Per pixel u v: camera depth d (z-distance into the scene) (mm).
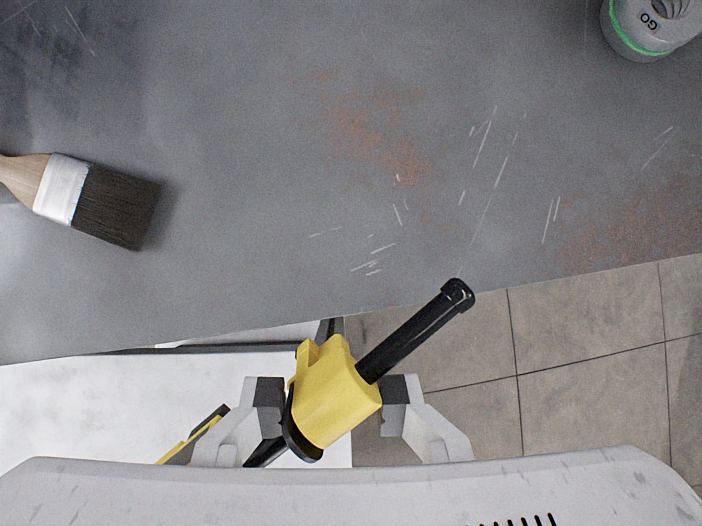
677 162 300
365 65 299
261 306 308
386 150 302
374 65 299
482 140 301
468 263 305
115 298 308
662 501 96
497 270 305
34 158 290
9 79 301
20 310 309
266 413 144
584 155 301
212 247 306
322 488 106
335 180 303
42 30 299
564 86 298
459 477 107
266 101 301
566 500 99
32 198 289
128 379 464
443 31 297
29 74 301
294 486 106
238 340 985
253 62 300
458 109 300
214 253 306
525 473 107
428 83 299
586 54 297
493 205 303
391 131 301
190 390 464
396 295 306
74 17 298
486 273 305
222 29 298
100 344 310
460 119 300
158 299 308
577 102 299
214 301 308
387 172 303
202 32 299
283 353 461
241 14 298
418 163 302
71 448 469
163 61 300
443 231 304
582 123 299
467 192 303
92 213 289
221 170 303
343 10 297
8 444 469
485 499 101
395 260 305
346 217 304
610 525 92
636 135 299
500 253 304
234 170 303
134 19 298
